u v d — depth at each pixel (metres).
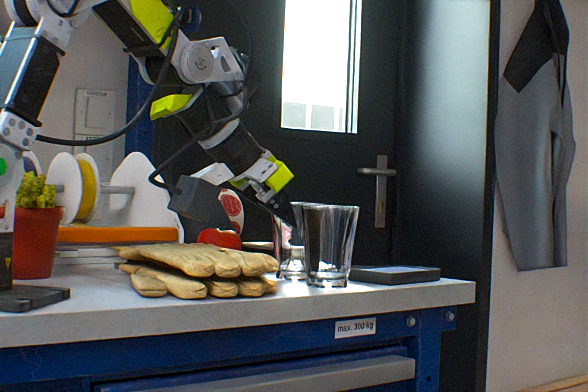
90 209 1.443
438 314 1.296
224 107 1.192
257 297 1.065
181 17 1.722
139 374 0.983
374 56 2.838
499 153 2.725
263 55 2.544
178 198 1.196
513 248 2.723
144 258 1.196
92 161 1.448
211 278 1.082
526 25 2.735
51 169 1.475
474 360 2.685
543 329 2.923
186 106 1.151
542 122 2.682
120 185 1.564
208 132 1.173
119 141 1.881
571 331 3.037
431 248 2.811
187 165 2.381
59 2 0.971
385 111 2.875
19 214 1.100
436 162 2.810
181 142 2.367
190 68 1.122
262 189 1.205
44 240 1.124
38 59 0.962
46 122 1.769
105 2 1.064
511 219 2.728
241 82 1.214
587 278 3.096
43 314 0.869
